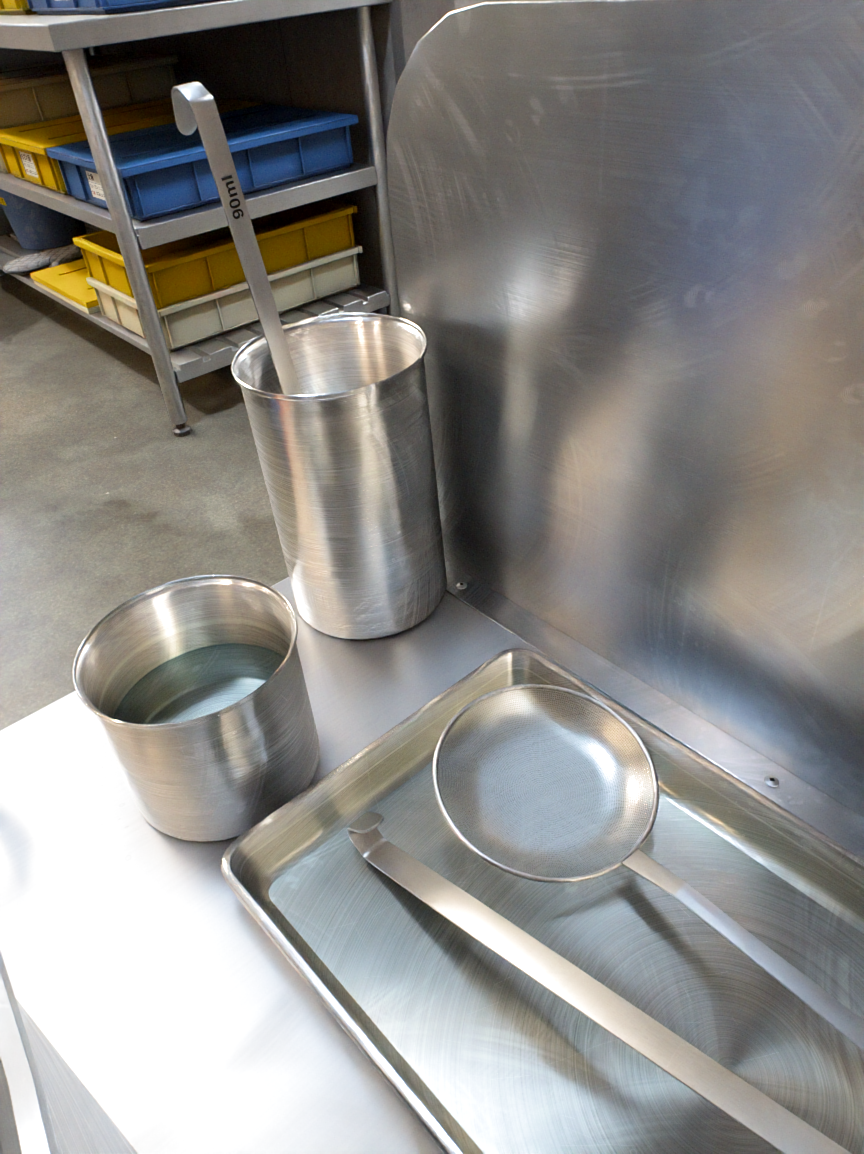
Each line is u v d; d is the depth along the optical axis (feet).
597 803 1.517
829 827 1.440
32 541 5.321
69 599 4.803
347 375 1.905
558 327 1.476
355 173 6.344
